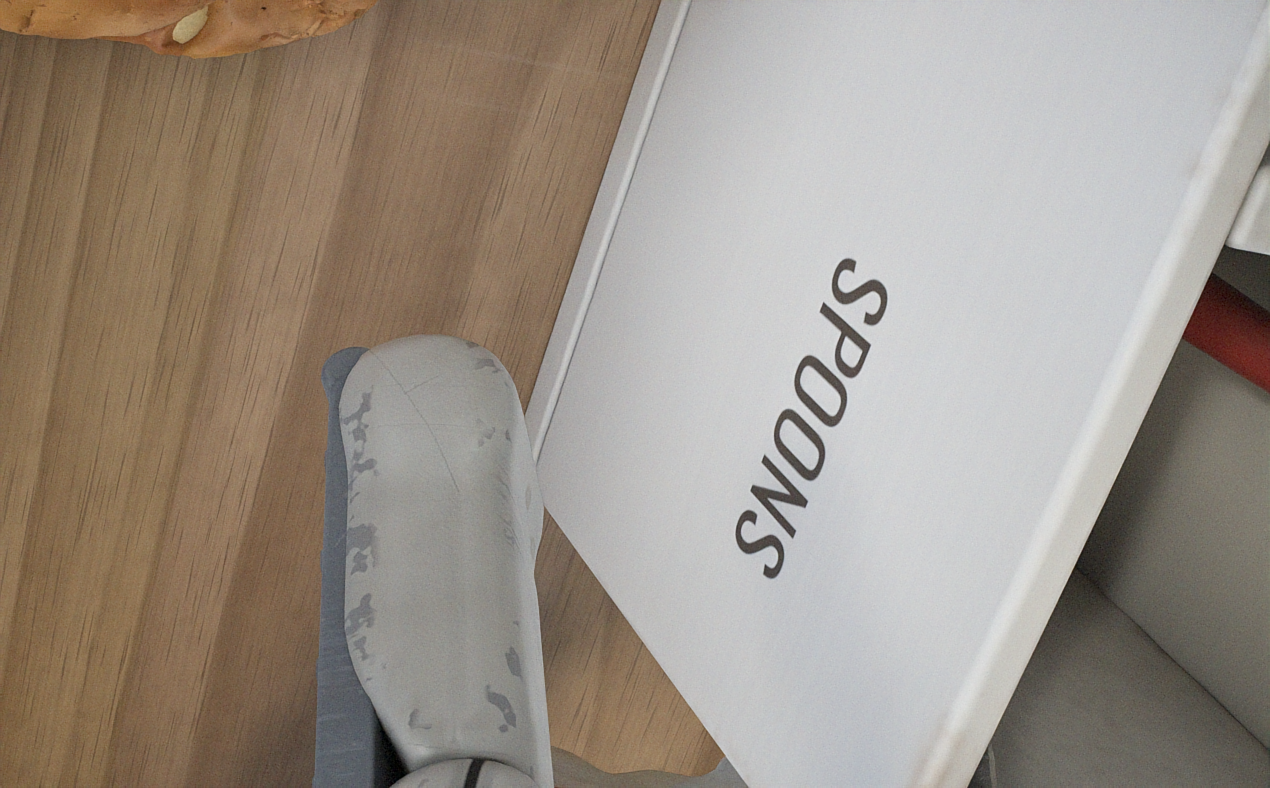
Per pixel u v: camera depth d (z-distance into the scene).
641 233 0.280
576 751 0.356
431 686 0.107
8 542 0.281
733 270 0.258
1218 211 0.188
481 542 0.114
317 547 0.306
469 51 0.272
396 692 0.106
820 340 0.240
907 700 0.220
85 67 0.249
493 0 0.270
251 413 0.288
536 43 0.276
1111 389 0.196
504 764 0.104
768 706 0.244
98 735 0.307
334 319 0.286
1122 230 0.195
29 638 0.291
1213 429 0.305
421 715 0.105
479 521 0.115
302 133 0.268
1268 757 0.286
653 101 0.281
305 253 0.278
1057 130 0.204
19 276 0.260
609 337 0.287
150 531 0.291
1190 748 0.280
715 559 0.258
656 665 0.354
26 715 0.298
